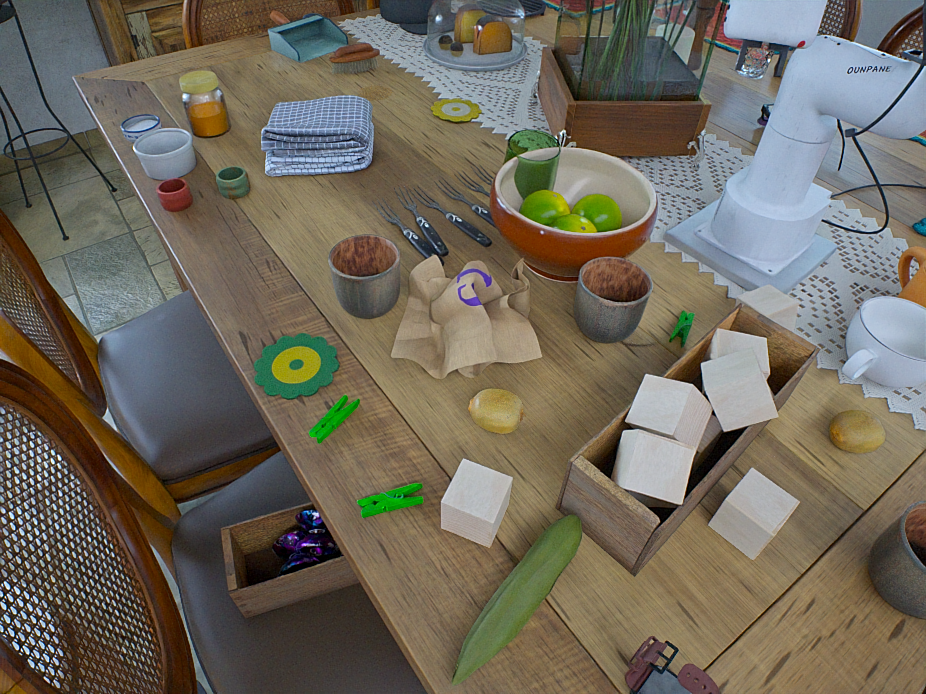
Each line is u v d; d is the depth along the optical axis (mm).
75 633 537
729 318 664
